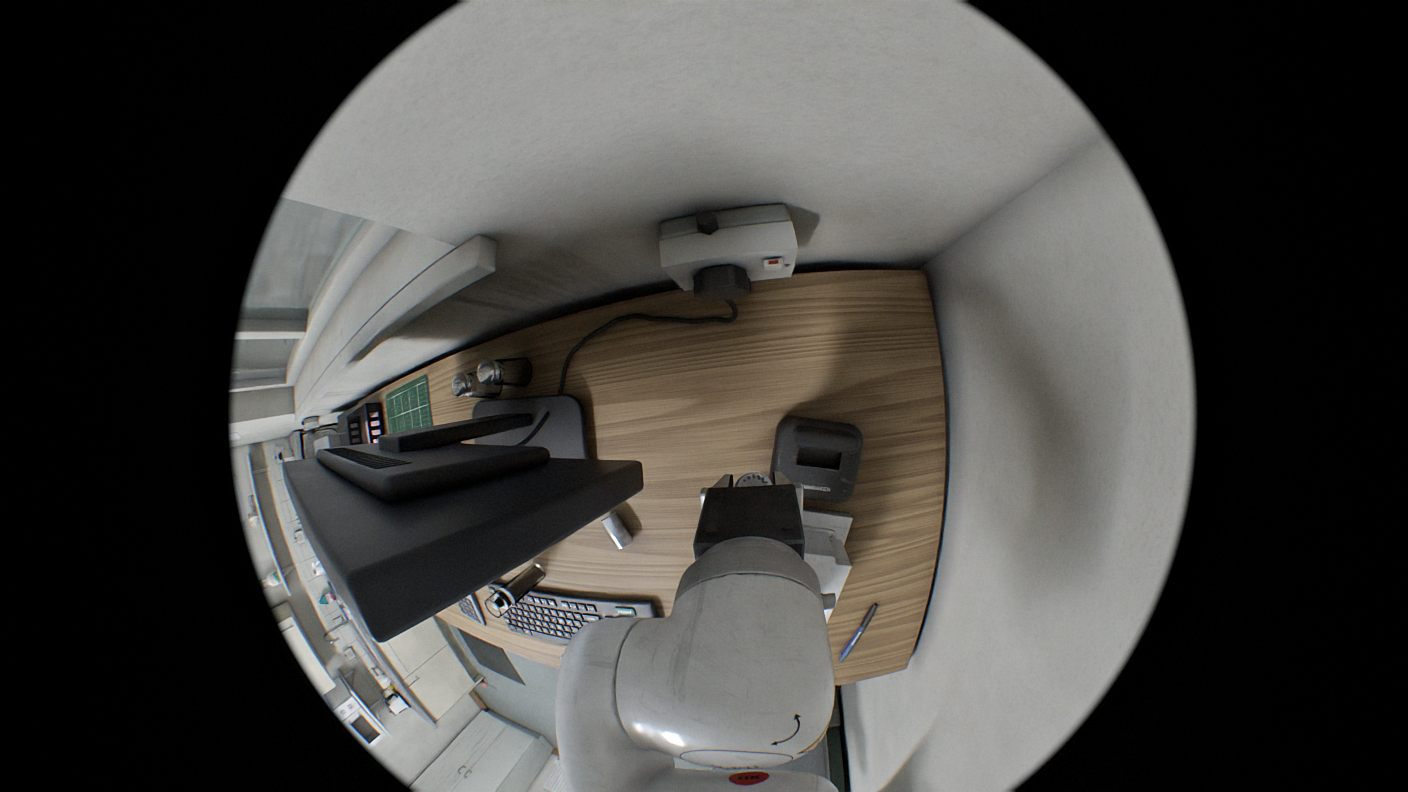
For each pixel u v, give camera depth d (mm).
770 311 427
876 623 443
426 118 58
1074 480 149
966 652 277
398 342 365
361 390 571
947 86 70
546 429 471
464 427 330
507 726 1682
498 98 73
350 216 728
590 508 236
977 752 125
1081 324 127
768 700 78
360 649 837
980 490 331
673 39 68
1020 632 176
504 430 407
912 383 407
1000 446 286
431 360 568
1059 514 165
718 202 247
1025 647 155
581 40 57
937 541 417
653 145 156
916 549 424
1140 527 55
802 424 406
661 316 448
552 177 163
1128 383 80
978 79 52
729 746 68
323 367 289
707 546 182
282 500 594
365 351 259
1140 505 60
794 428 405
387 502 129
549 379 482
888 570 433
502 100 76
